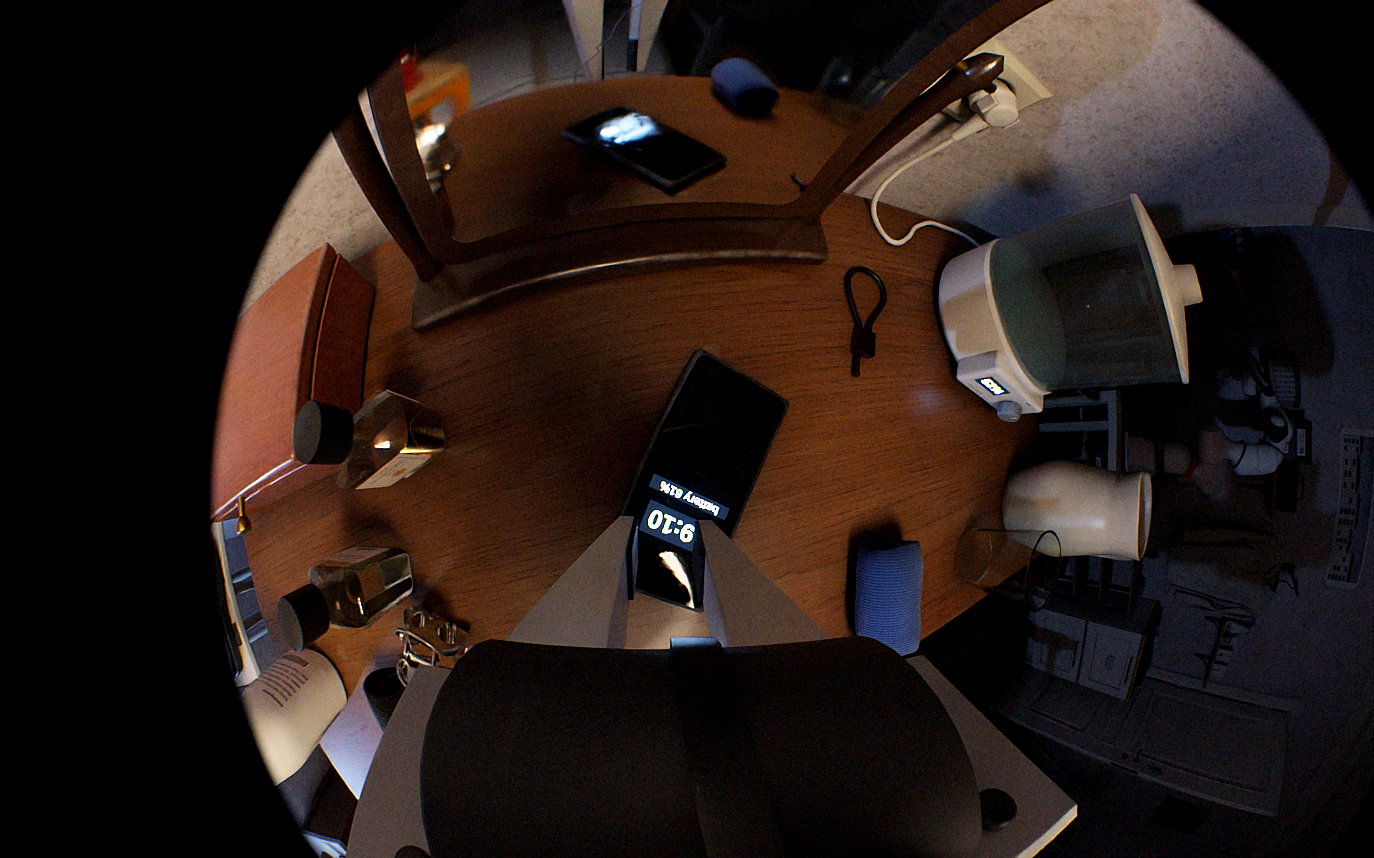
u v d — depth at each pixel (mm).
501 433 155
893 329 298
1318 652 540
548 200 100
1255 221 144
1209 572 1206
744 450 229
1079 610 1890
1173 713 1328
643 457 197
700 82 72
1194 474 835
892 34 59
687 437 209
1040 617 2075
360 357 78
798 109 102
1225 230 515
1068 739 1555
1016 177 257
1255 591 938
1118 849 1449
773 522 254
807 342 256
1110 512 281
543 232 119
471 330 134
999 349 283
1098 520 291
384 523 108
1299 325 522
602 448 191
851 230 268
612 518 197
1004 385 302
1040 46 75
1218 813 908
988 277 261
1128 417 1029
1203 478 805
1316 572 635
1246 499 1073
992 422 381
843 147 135
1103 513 287
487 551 154
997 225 375
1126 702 1625
